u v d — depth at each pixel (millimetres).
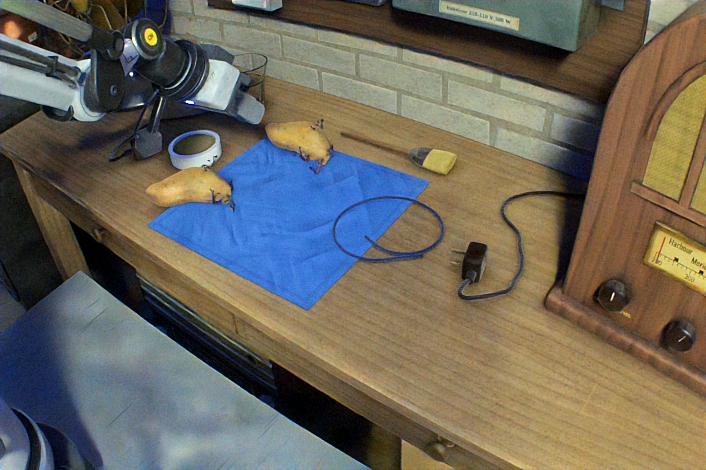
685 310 531
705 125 424
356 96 1070
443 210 807
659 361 571
